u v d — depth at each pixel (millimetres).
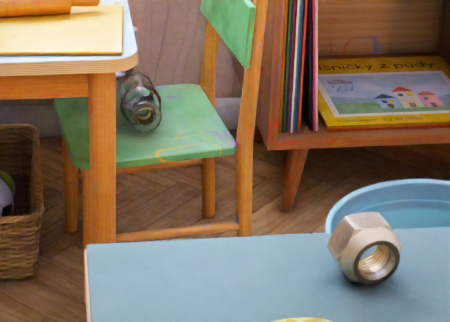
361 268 484
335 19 2308
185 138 1746
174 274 483
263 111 1983
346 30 2321
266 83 1946
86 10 1684
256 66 1682
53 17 1653
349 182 2168
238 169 1748
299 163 2012
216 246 505
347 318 455
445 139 1992
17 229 1784
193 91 1918
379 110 2055
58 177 2169
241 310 459
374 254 489
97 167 1615
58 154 2261
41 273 1854
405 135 1981
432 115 2038
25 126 2087
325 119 2015
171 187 2138
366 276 473
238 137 1728
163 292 470
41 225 1999
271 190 2133
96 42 1559
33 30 1600
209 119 1813
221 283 477
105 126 1590
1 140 2091
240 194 1762
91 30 1604
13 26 1614
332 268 490
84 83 1573
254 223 2017
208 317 454
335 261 495
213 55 1914
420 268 491
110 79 1566
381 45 2343
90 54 1527
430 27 2341
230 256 498
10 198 1874
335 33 2320
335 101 2091
